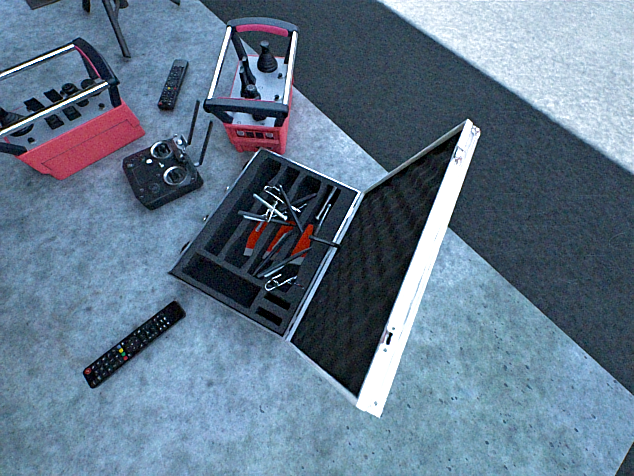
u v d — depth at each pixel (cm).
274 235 63.0
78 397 51.9
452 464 49.9
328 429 51.3
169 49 90.2
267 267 61.4
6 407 50.9
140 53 89.0
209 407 52.0
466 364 56.4
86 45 61.7
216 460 48.9
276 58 74.1
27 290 59.1
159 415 51.2
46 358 54.2
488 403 53.8
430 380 55.0
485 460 50.3
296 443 50.3
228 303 53.7
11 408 50.9
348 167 74.4
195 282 55.1
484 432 51.9
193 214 67.4
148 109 79.9
